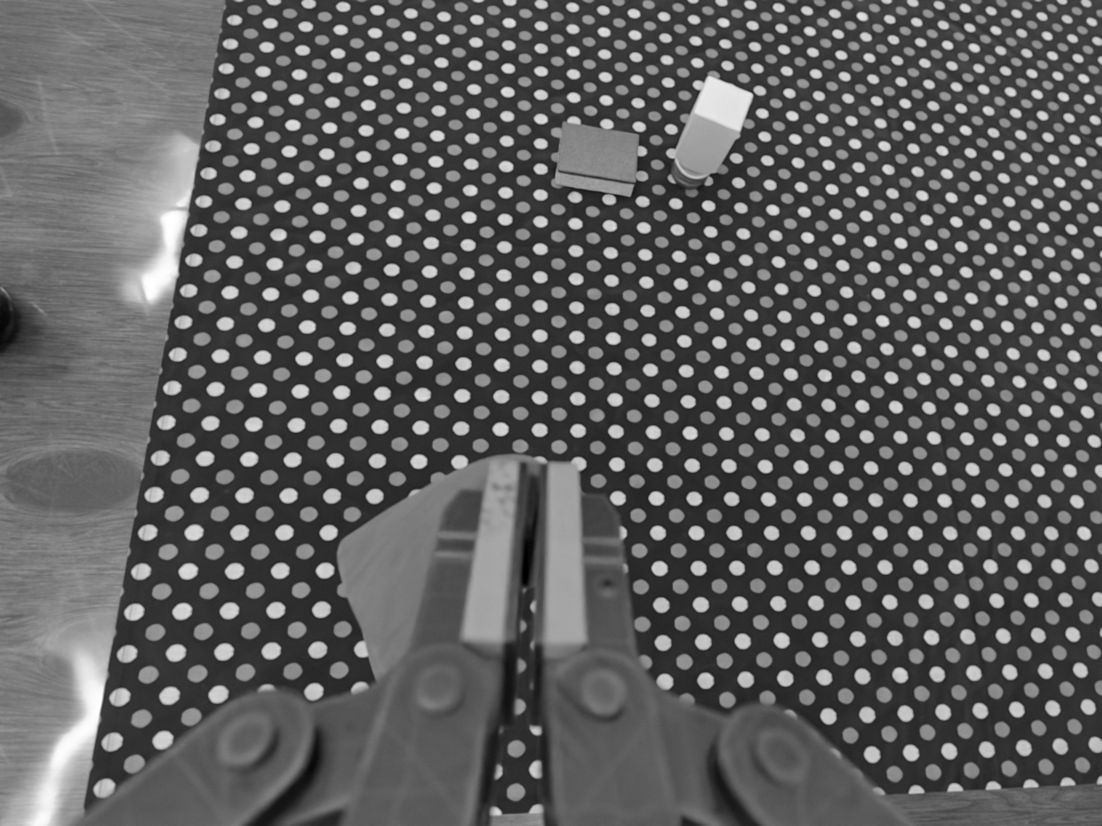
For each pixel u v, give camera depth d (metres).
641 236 0.560
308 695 0.431
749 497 0.507
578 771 0.055
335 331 0.502
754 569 0.492
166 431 0.466
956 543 0.518
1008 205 0.620
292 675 0.433
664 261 0.556
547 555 0.079
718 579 0.486
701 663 0.468
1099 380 0.578
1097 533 0.536
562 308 0.532
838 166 0.607
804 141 0.611
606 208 0.563
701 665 0.467
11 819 0.393
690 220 0.571
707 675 0.466
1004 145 0.640
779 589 0.490
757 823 0.053
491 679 0.063
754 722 0.060
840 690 0.475
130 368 0.476
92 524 0.444
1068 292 0.600
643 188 0.574
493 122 0.573
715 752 0.059
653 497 0.497
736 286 0.558
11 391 0.461
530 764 0.436
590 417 0.509
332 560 0.456
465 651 0.065
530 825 0.427
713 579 0.486
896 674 0.483
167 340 0.484
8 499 0.442
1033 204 0.624
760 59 0.632
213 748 0.055
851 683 0.477
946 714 0.479
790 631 0.482
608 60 0.608
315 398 0.486
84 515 0.445
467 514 0.090
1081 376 0.576
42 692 0.413
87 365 0.473
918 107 0.640
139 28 0.556
